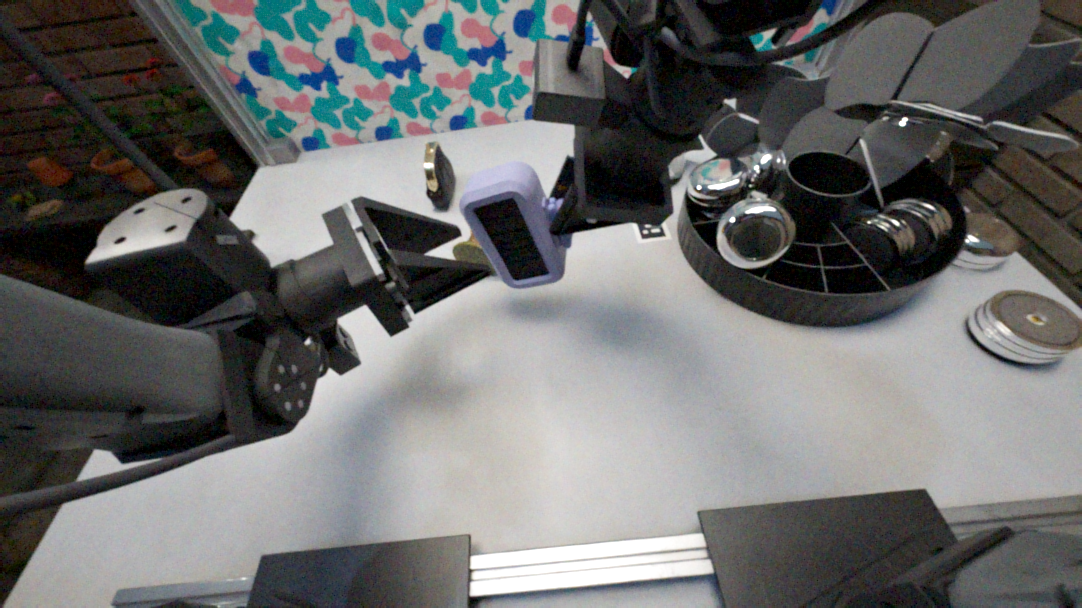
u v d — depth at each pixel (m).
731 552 0.304
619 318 0.484
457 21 0.639
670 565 0.308
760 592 0.288
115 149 1.424
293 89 0.703
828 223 0.455
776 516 0.315
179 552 0.378
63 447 0.171
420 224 0.363
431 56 0.677
